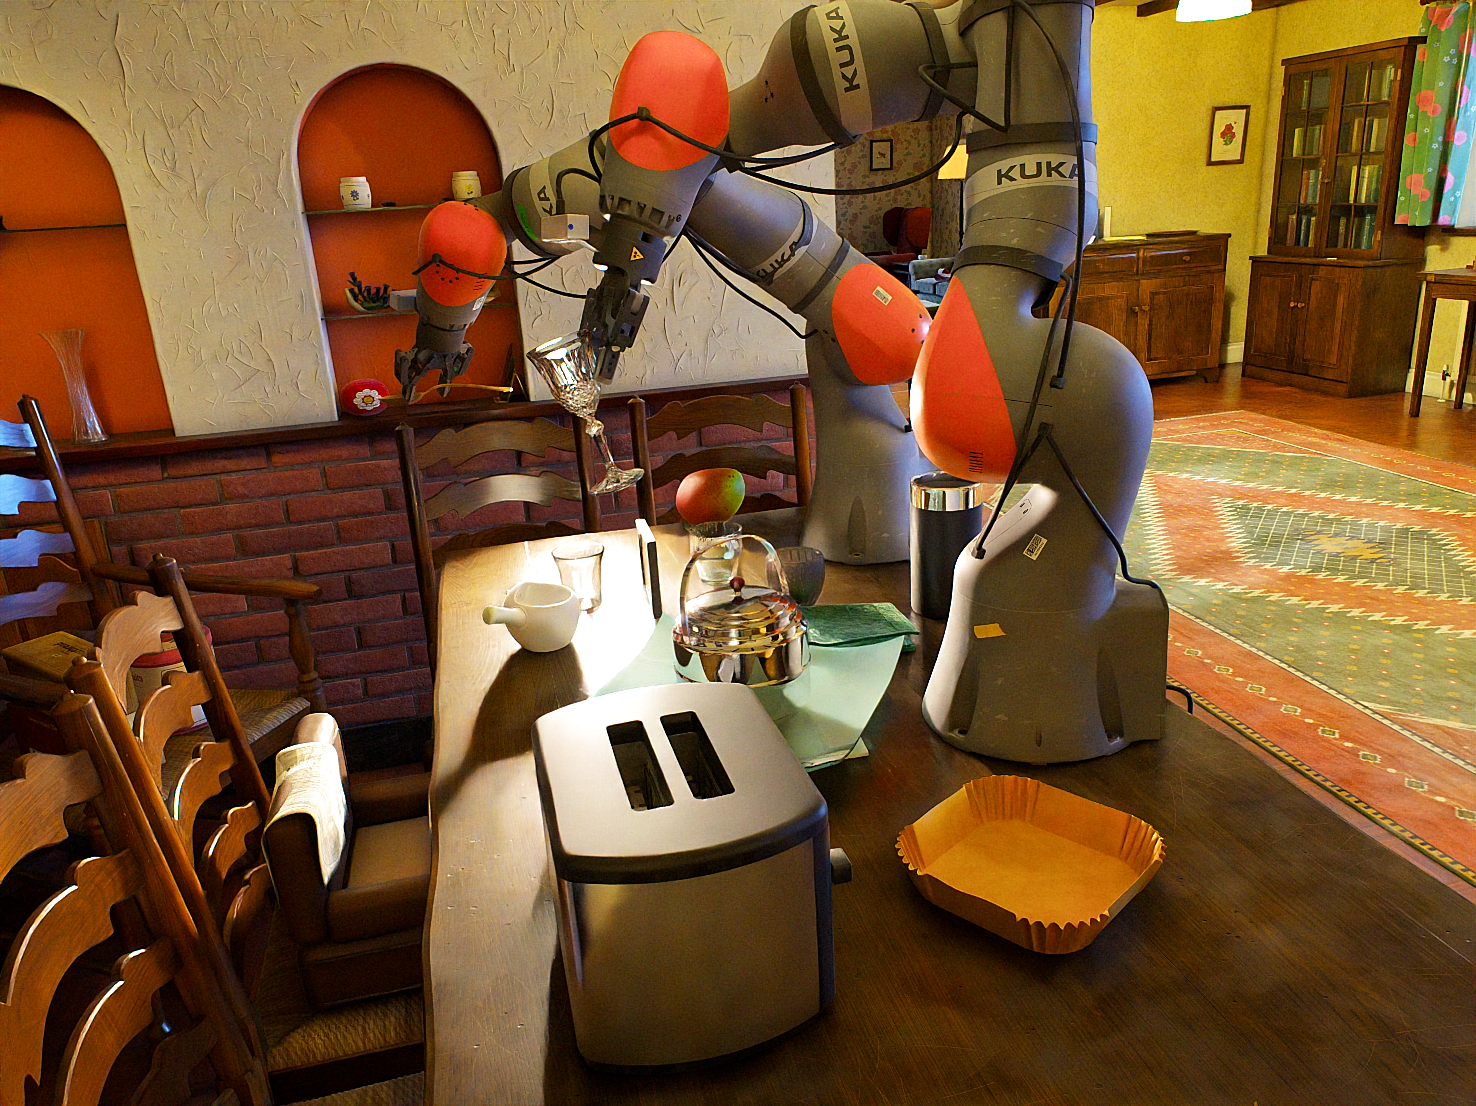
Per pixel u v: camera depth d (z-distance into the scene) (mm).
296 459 2513
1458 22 5611
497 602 1700
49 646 1899
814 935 778
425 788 1498
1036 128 1087
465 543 2216
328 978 1269
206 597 2551
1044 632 1128
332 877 1291
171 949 1055
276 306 2432
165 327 2387
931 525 1488
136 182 2295
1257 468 4989
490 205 1707
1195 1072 745
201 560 2524
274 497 2529
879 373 1695
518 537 2248
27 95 2301
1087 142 1110
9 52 2176
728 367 2739
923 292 10464
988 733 1158
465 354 1852
